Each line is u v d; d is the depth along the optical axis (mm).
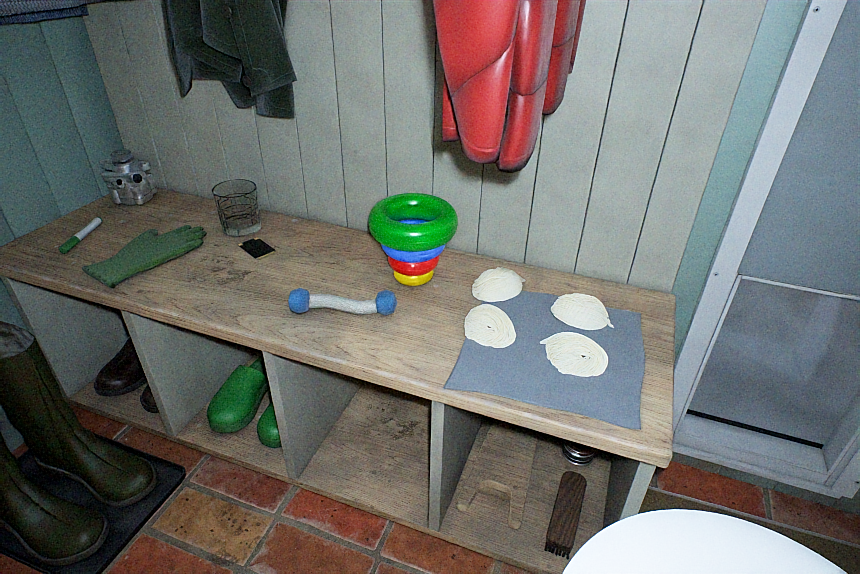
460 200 1094
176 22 885
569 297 954
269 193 1261
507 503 1119
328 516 1157
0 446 1034
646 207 970
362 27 979
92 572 1050
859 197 846
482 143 495
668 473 1259
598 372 849
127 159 1254
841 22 745
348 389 1310
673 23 811
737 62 809
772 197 889
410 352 889
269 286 1034
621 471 976
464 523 1082
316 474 1169
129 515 1147
